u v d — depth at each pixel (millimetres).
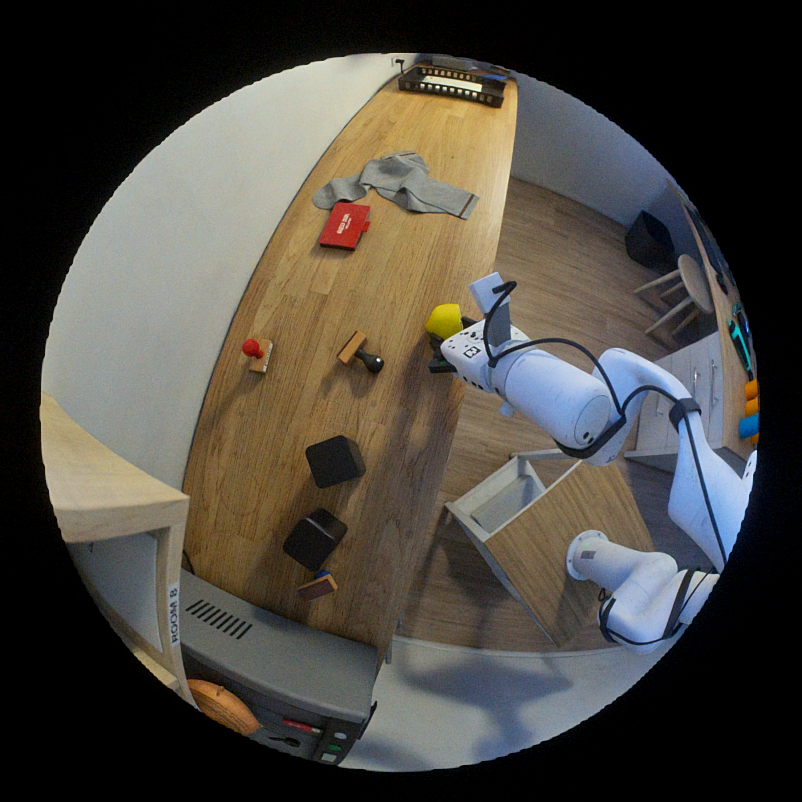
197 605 418
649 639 271
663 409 1194
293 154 555
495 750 490
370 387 573
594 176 1374
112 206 191
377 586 526
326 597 523
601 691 782
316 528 435
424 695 882
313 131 571
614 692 702
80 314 231
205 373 571
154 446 460
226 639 365
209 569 527
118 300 300
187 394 530
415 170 619
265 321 591
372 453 558
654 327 1442
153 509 146
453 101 701
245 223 524
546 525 694
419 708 792
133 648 134
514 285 311
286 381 575
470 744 562
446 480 1435
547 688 936
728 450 715
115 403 347
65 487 85
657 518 1389
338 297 596
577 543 676
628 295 1562
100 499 107
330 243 596
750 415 667
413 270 603
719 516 177
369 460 556
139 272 321
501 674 1086
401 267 604
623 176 1228
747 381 730
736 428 705
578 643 1301
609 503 698
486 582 1369
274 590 524
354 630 514
